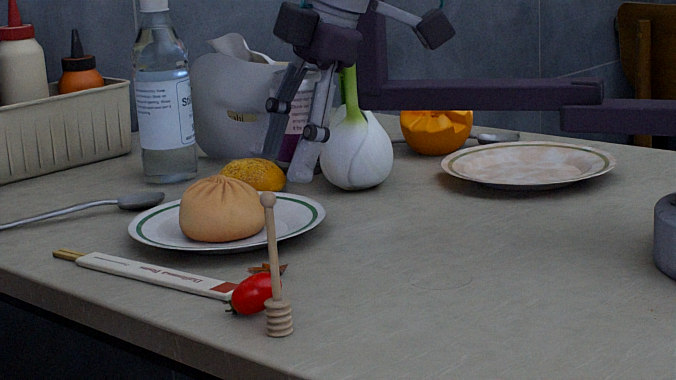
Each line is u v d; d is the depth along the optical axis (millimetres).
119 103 1428
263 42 1759
